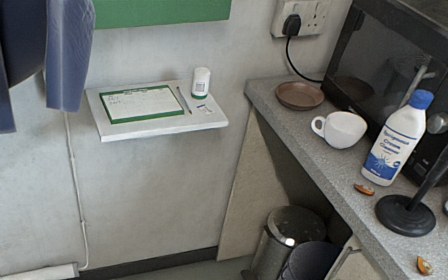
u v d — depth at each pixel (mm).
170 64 1170
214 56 1187
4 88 771
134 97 1114
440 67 838
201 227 1795
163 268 1943
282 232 1606
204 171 1535
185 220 1729
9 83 830
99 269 1817
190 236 1824
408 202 897
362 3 1000
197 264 1973
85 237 1621
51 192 1416
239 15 1114
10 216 1451
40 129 1219
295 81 1221
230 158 1519
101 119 1063
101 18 891
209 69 1215
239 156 1524
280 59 1253
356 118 1040
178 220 1716
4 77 758
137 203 1572
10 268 1667
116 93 1124
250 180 1602
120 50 1101
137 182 1488
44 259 1680
